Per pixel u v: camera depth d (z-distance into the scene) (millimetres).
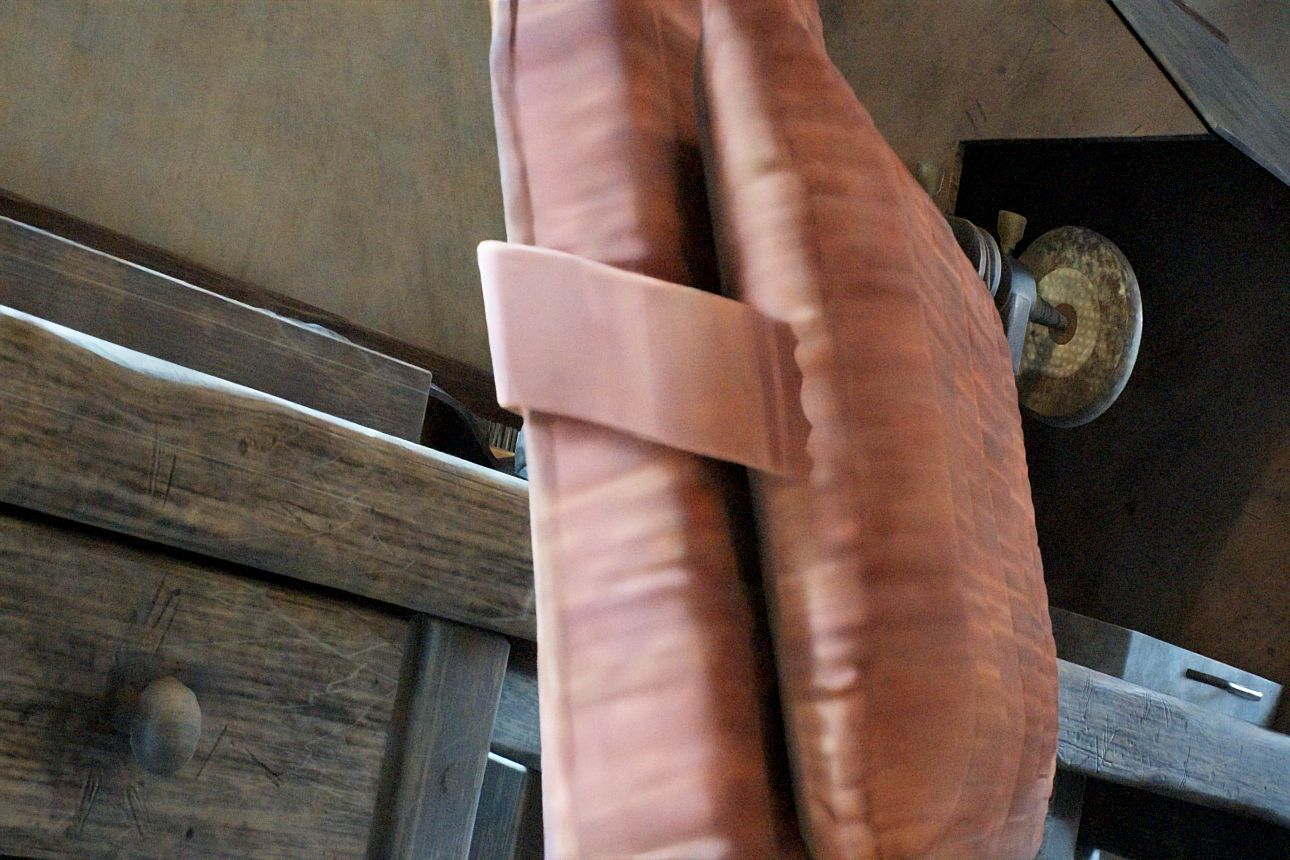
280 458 1192
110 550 1148
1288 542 2382
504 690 1457
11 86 1816
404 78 2105
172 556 1184
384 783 1309
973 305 1045
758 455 804
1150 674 2159
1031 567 1107
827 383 813
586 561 806
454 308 2184
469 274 2192
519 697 1450
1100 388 2198
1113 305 2201
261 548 1194
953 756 837
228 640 1207
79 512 1116
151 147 1917
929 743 823
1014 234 2139
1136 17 2152
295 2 2006
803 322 815
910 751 817
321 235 2057
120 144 1895
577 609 804
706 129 835
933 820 826
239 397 1174
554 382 806
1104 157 2547
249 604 1214
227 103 1967
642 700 797
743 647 824
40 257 1163
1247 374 2427
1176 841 2354
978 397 1006
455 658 1322
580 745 799
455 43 2145
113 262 1192
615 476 805
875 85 2297
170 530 1152
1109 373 2195
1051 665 1129
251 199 1997
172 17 1916
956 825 875
